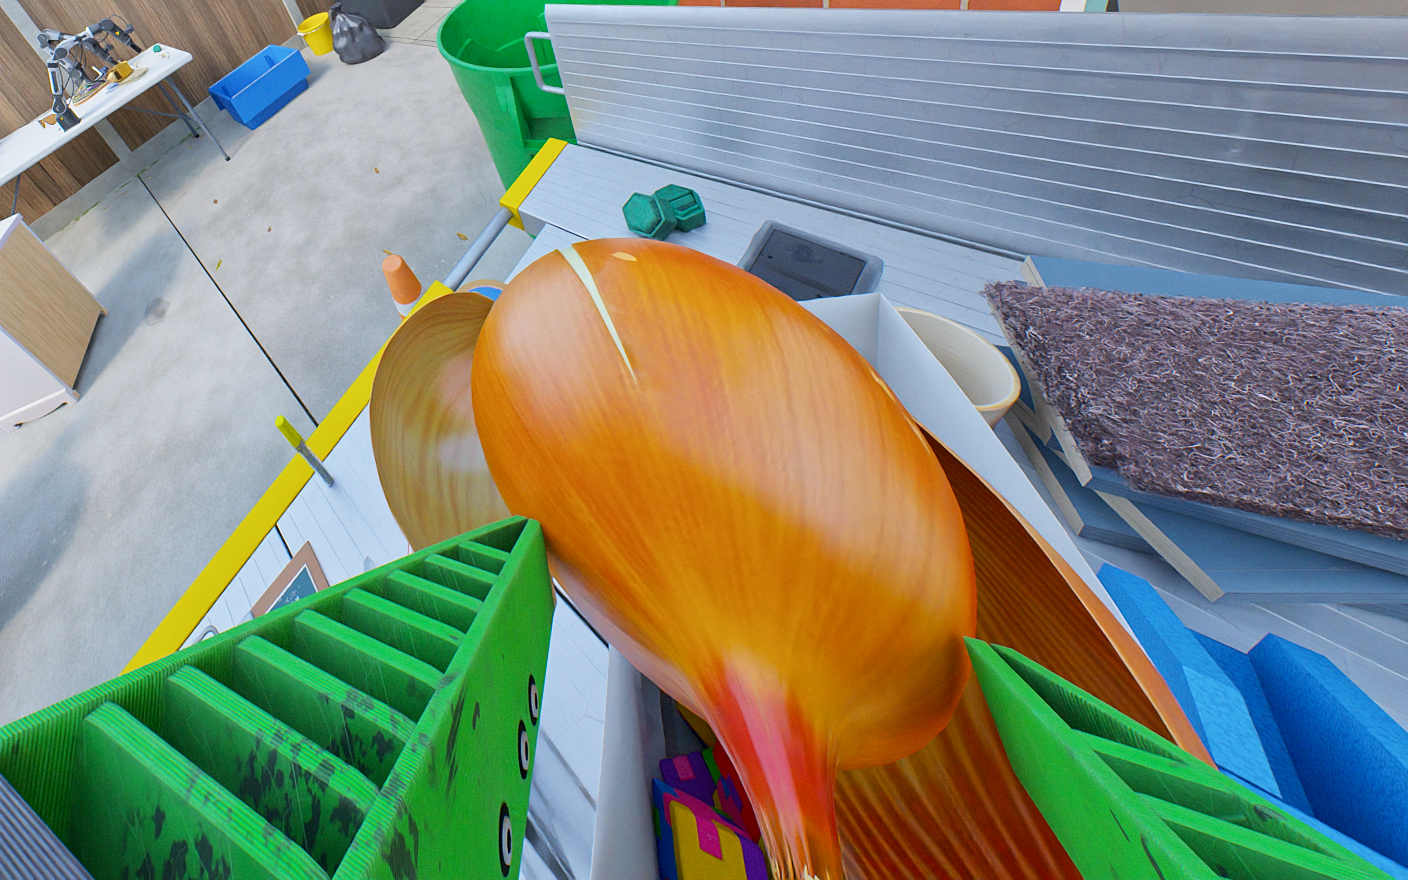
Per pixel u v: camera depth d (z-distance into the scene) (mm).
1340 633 237
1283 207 296
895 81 401
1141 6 1385
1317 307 236
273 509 474
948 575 65
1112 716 50
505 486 97
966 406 141
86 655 1130
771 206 523
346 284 1736
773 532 66
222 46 3578
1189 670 199
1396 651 229
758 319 82
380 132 2474
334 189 2232
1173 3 1355
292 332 1657
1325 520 204
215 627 400
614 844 129
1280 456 215
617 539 75
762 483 69
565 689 316
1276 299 261
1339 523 202
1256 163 295
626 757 162
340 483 470
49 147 2281
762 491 68
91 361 1942
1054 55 330
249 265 2035
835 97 440
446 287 603
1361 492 201
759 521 67
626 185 620
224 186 2663
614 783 131
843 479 68
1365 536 217
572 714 307
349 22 3211
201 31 3471
